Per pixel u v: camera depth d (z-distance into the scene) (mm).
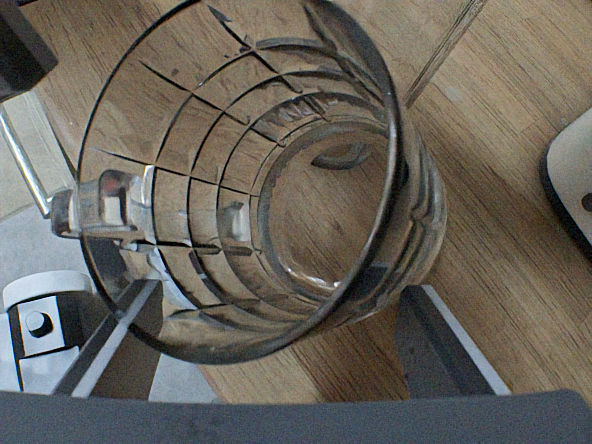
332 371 223
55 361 802
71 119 242
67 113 243
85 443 51
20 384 773
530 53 386
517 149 326
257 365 215
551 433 55
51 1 273
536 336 263
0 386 771
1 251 1028
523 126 339
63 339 805
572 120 362
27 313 804
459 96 332
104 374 81
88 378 78
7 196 1085
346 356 228
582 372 261
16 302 833
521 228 295
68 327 826
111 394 84
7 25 60
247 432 55
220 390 208
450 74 340
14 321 805
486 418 58
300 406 60
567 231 306
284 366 218
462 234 279
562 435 54
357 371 226
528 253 287
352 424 57
